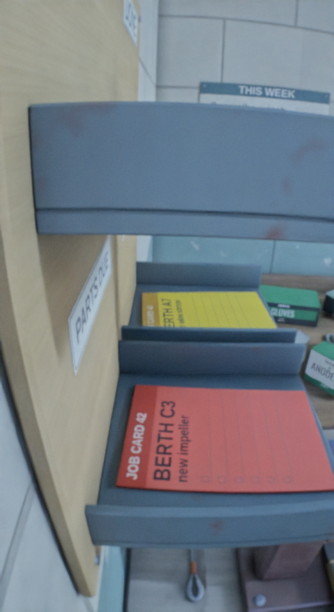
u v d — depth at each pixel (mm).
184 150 104
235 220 113
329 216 113
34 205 111
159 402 304
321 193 110
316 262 1349
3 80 80
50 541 156
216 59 1046
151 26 745
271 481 234
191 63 1051
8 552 109
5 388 119
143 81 629
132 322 422
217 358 336
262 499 225
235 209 112
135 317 432
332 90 1082
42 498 151
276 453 257
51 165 105
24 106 95
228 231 115
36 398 119
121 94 285
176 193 110
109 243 265
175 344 330
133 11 314
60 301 146
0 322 105
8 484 116
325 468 243
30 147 103
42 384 123
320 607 422
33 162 104
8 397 121
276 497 226
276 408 300
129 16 290
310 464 247
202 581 469
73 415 167
